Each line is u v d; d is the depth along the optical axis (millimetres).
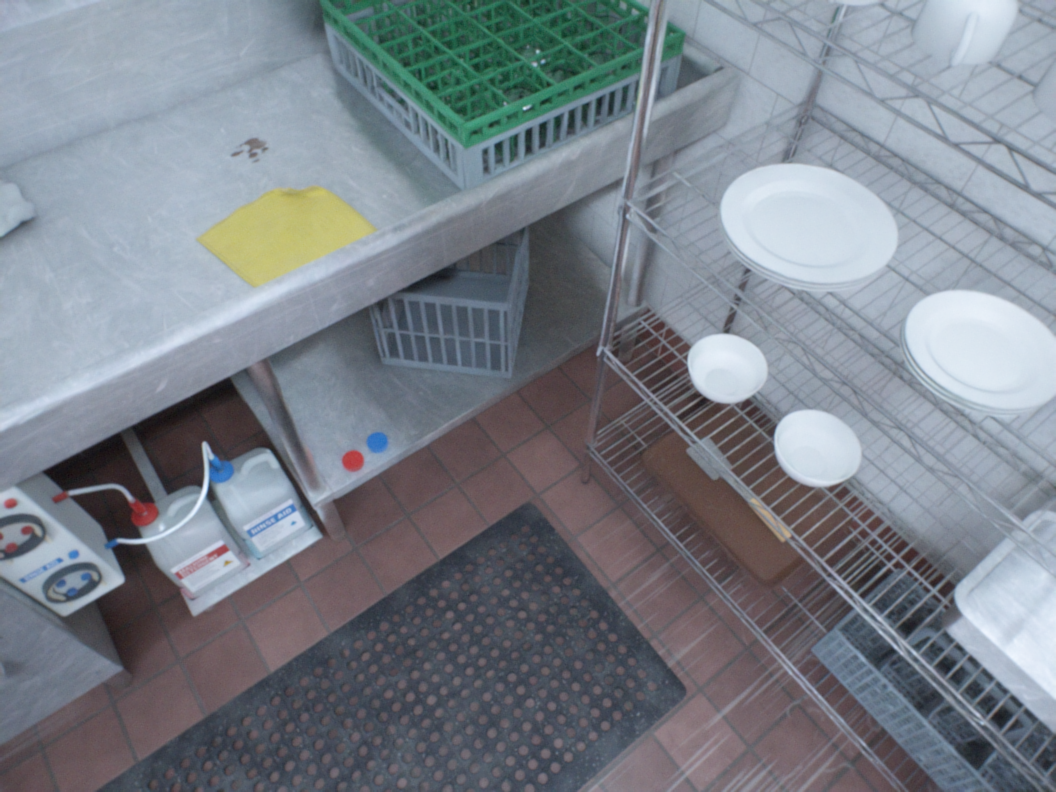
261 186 1333
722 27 1439
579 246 2133
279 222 1274
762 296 1726
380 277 1200
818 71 1286
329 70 1546
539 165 1267
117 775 1557
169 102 1457
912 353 964
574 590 1802
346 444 1739
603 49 1435
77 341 1124
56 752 1580
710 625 1759
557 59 1511
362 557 1842
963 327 1012
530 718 1623
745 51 1423
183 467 1979
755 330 1806
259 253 1233
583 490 1959
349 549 1854
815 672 1700
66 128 1374
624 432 2065
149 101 1432
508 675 1686
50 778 1551
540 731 1609
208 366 1101
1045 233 1136
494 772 1571
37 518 1136
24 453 1003
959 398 935
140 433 2038
